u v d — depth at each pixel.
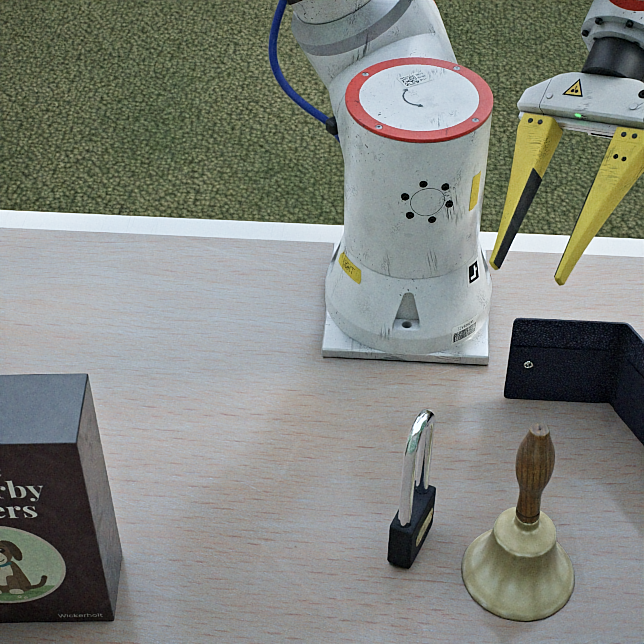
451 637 0.879
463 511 0.960
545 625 0.886
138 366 1.076
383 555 0.930
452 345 1.074
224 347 1.093
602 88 0.986
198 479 0.985
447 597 0.903
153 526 0.951
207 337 1.102
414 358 1.074
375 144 0.954
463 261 1.041
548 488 0.976
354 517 0.956
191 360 1.081
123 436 1.018
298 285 1.152
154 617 0.892
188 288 1.150
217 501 0.969
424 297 1.041
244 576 0.918
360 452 1.004
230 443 1.012
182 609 0.897
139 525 0.952
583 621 0.888
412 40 1.045
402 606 0.898
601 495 0.971
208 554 0.932
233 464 0.996
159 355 1.086
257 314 1.124
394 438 1.015
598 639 0.877
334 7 1.023
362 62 1.039
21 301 1.138
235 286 1.151
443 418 1.030
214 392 1.053
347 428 1.023
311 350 1.090
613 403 1.035
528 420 1.028
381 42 1.037
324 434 1.018
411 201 0.977
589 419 1.029
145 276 1.162
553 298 1.137
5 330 1.110
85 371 1.072
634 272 1.163
